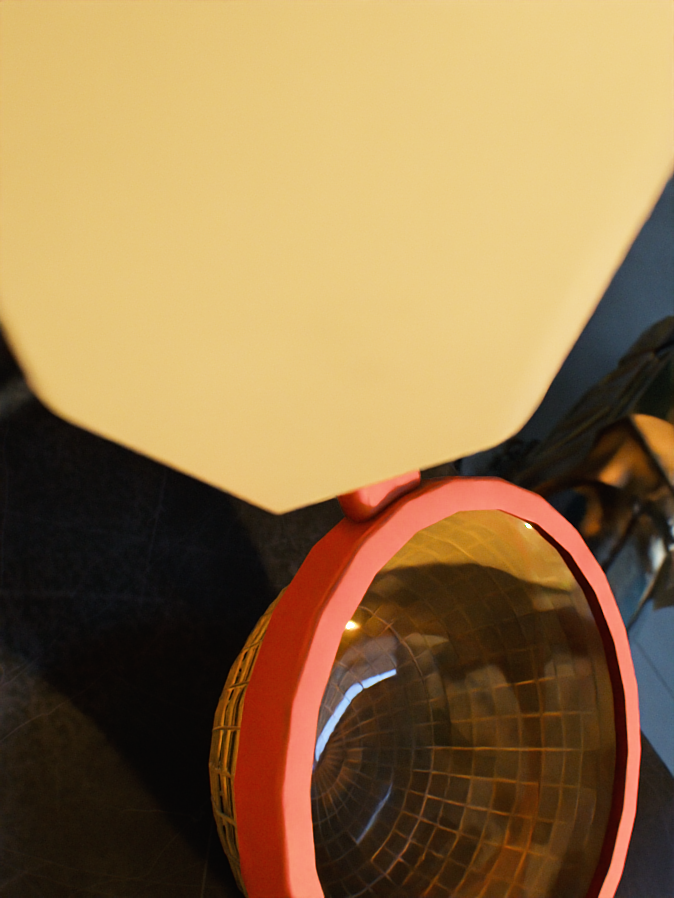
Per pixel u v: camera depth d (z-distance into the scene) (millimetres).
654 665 1669
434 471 233
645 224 2197
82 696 165
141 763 167
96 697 167
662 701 1649
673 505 1115
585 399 1517
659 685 1659
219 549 192
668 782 244
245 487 59
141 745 168
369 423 54
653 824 235
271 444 54
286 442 54
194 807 170
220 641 185
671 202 2319
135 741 168
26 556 168
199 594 186
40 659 163
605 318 1954
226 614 188
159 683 175
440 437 58
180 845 165
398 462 61
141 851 161
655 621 1712
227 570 191
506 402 55
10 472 172
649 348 1580
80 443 182
